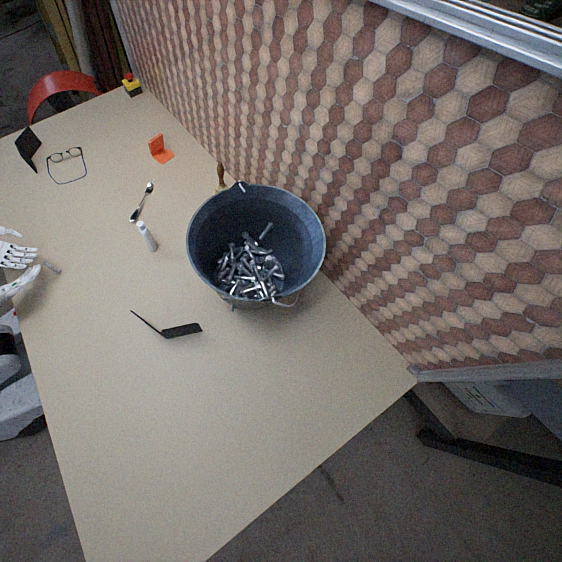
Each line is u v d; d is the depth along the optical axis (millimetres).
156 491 587
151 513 571
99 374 708
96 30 2069
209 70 734
